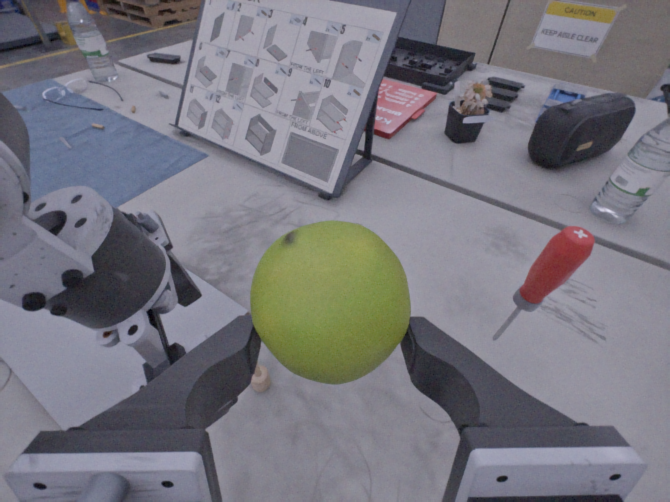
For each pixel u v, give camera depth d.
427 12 2.277
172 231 0.536
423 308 0.449
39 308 0.132
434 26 2.304
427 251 0.522
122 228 0.163
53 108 0.817
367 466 0.322
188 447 0.080
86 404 0.338
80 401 0.340
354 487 0.310
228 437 0.335
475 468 0.080
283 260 0.124
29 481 0.076
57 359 0.369
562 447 0.084
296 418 0.349
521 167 0.699
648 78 1.868
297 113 0.609
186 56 1.108
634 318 0.448
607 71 1.946
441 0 2.191
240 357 0.129
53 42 3.750
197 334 0.395
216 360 0.121
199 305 0.423
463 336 0.421
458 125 0.728
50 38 3.772
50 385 0.349
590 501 0.084
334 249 0.121
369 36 0.539
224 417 0.348
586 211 0.604
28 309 0.130
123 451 0.079
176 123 0.748
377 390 0.372
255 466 0.319
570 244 0.271
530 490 0.084
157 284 0.181
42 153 0.679
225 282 0.469
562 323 0.439
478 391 0.111
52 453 0.078
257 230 0.543
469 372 0.119
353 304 0.113
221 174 0.649
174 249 0.509
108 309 0.164
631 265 0.515
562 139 0.631
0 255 0.119
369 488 0.310
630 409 0.366
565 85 0.987
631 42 1.821
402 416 0.354
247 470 0.316
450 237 0.546
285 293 0.117
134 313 0.175
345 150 0.574
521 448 0.083
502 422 0.100
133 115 0.807
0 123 0.114
